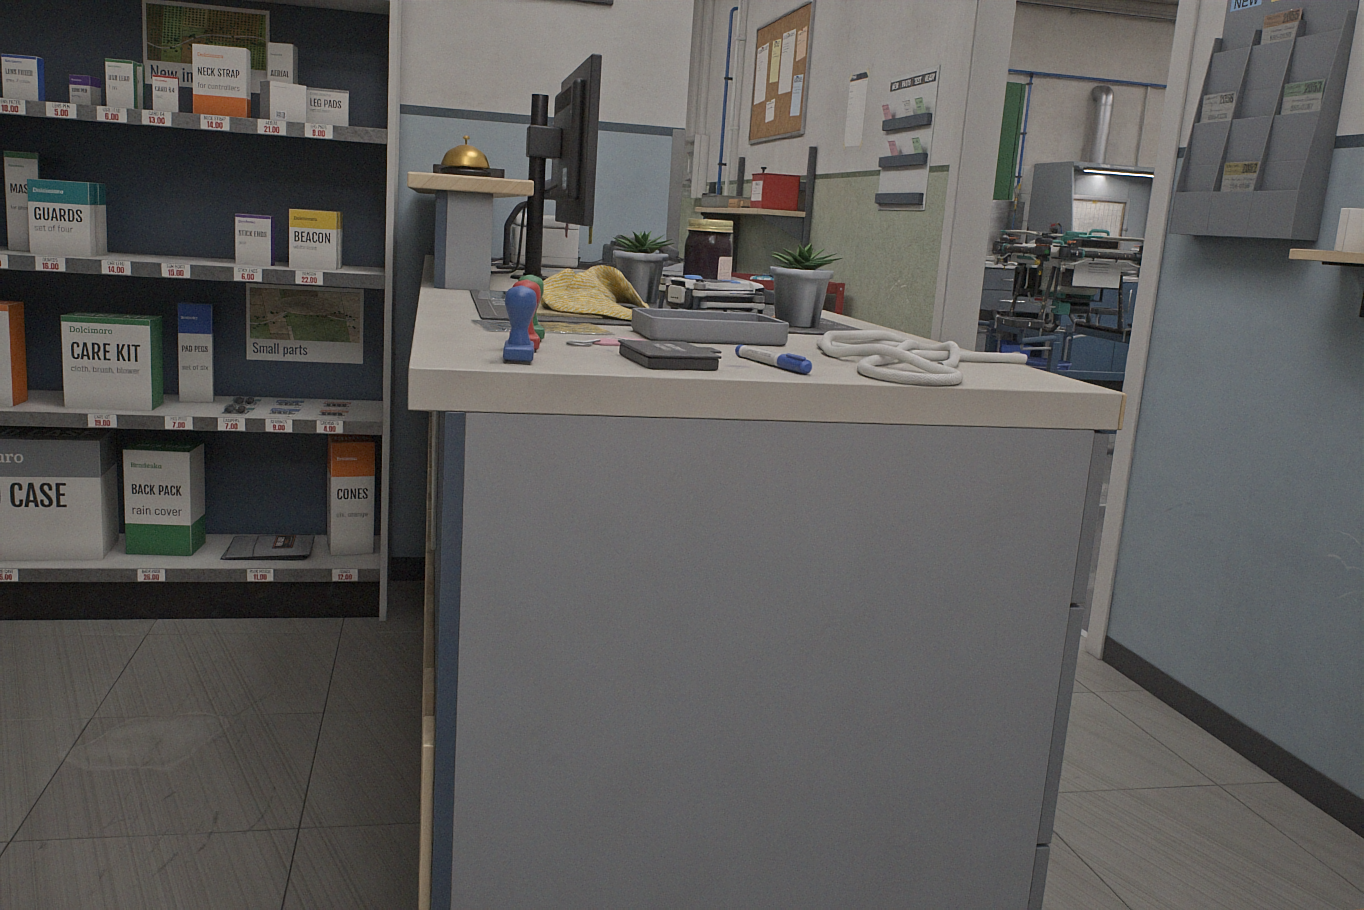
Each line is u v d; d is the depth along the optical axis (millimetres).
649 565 1043
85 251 2625
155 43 2771
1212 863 1993
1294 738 2290
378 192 2948
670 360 1053
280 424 2722
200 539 2908
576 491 1015
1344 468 2184
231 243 2899
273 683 2464
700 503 1041
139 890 1710
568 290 1521
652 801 1092
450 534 998
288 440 3026
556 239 2750
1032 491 1110
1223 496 2512
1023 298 8088
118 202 2825
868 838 1151
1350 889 1939
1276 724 2339
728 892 1130
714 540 1052
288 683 2470
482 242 1859
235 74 2613
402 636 2779
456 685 1027
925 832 1164
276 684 2460
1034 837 1193
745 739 1100
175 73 2794
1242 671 2440
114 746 2140
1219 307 2541
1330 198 2236
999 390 1080
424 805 1063
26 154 2660
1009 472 1101
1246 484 2443
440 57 2933
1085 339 8247
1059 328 6455
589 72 1994
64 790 1975
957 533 1102
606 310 1478
